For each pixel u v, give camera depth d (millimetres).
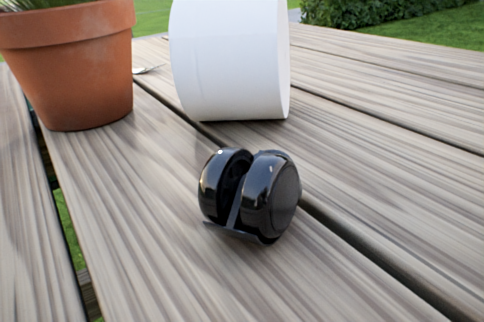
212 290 219
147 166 357
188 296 217
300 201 297
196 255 246
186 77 366
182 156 368
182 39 356
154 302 215
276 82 356
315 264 229
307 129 396
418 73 525
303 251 240
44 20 370
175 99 517
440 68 528
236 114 397
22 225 291
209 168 235
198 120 422
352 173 314
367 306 200
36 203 316
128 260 247
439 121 383
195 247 252
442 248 231
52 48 389
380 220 259
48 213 302
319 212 279
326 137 376
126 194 318
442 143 344
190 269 235
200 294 217
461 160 316
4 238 278
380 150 343
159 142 401
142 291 223
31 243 270
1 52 409
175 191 315
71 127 442
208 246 252
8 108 545
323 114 426
